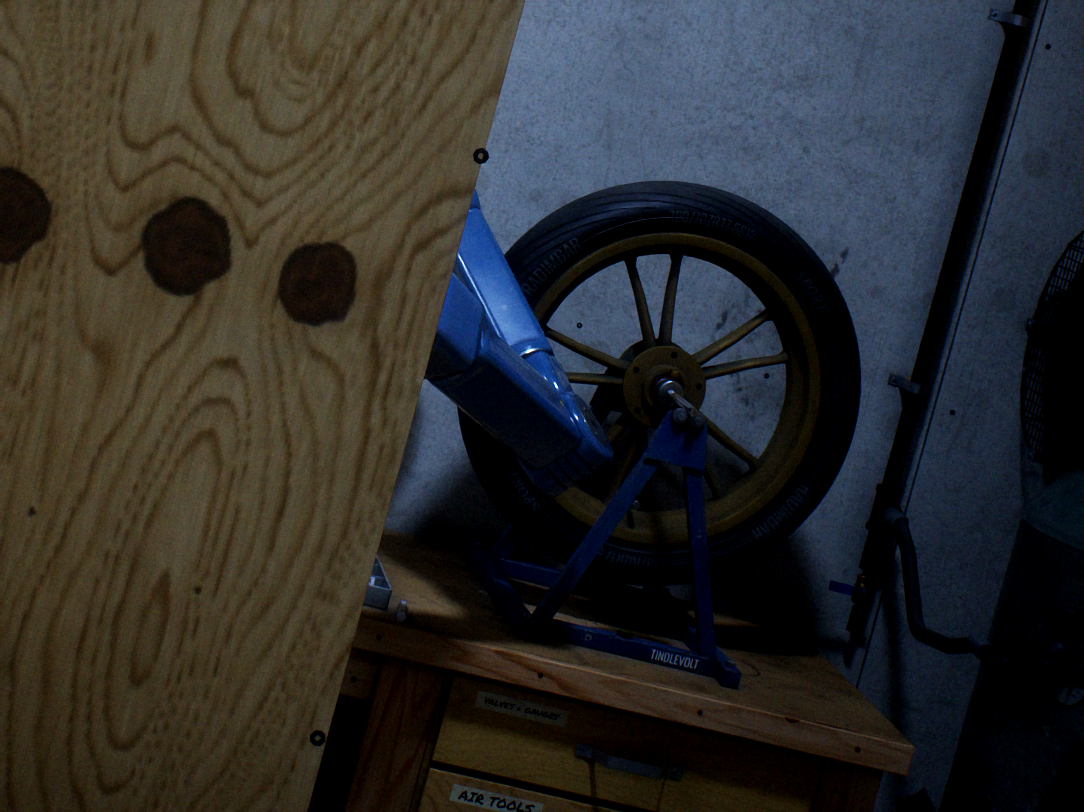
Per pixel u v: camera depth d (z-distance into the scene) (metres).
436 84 1.632
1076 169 5.146
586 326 5.082
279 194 1.628
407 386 1.643
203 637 1.643
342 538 1.646
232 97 1.622
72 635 1.636
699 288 5.096
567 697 4.486
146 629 1.639
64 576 1.633
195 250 1.626
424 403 5.065
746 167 5.088
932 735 5.198
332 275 1.635
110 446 1.630
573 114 5.052
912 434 5.102
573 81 5.048
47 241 1.618
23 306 1.619
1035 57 5.124
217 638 1.644
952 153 5.122
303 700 1.651
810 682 4.743
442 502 5.081
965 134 5.122
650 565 4.716
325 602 1.648
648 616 4.917
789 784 4.512
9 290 1.618
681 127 5.072
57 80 1.612
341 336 1.638
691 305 5.097
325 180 1.630
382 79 1.629
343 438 1.642
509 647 4.445
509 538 4.931
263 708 1.649
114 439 1.630
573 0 5.037
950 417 5.158
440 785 4.459
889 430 5.149
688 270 5.092
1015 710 4.735
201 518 1.638
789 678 4.732
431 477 5.076
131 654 1.640
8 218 1.615
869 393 5.140
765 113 5.084
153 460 1.633
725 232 4.691
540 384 4.297
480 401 4.204
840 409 4.727
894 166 5.114
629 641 4.580
